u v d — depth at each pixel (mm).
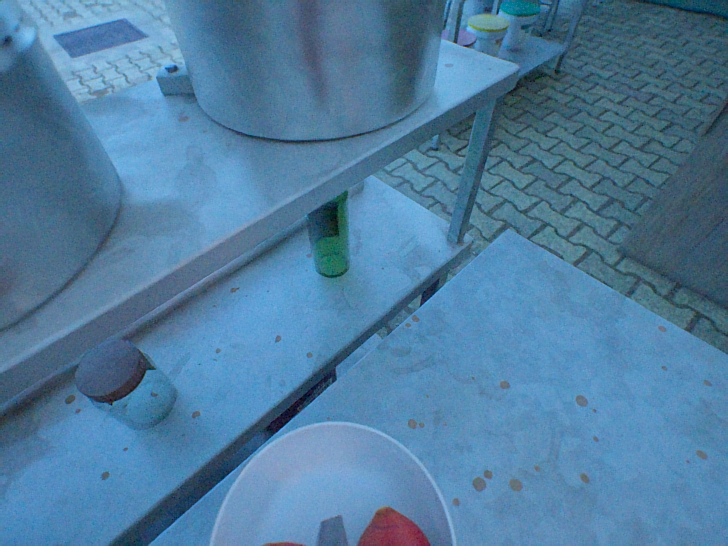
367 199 817
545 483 404
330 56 324
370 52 332
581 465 414
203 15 316
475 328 524
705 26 3367
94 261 294
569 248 1759
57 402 553
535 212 1914
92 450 510
